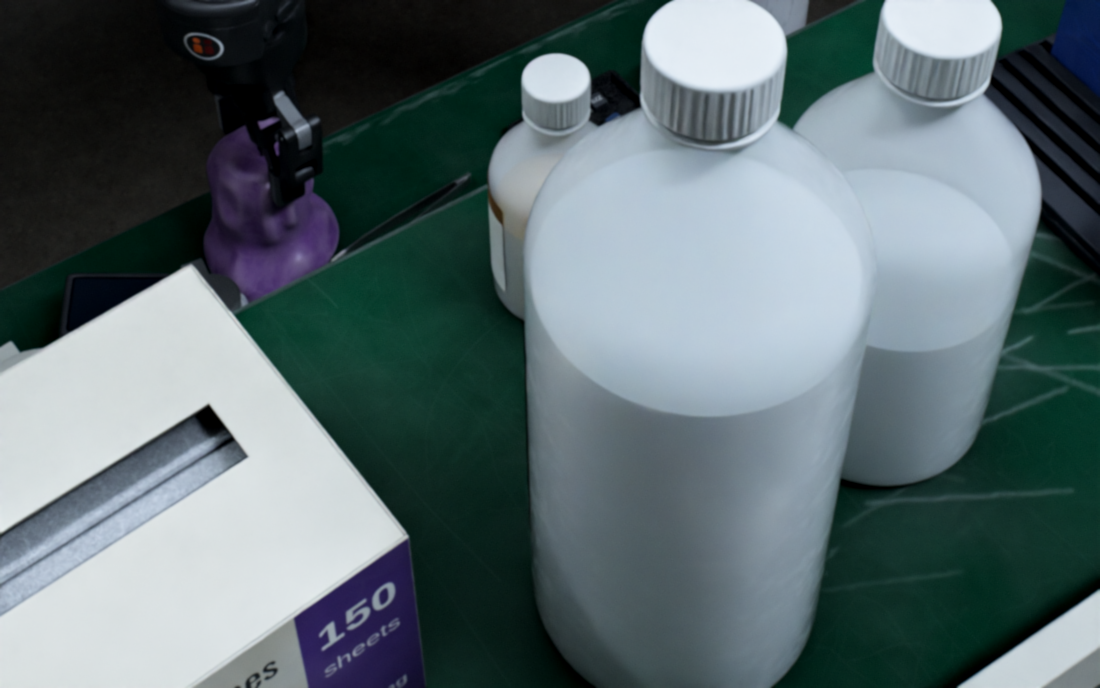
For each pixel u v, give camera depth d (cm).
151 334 51.2
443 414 58.6
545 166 56.3
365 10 251.0
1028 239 49.2
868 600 53.2
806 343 39.6
